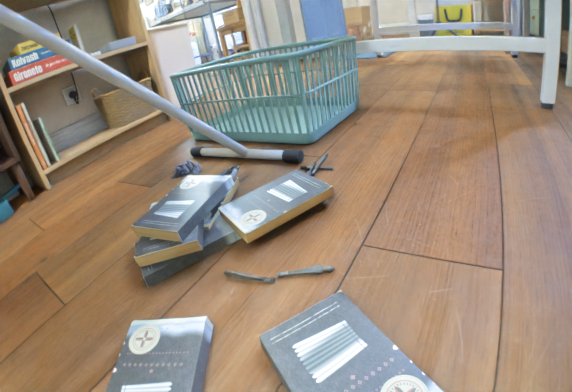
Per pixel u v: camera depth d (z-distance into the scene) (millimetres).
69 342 376
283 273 430
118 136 1309
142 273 461
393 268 404
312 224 528
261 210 519
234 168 802
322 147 809
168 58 1647
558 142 604
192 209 510
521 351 257
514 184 504
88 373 328
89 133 1371
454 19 2752
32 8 977
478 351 273
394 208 520
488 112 836
